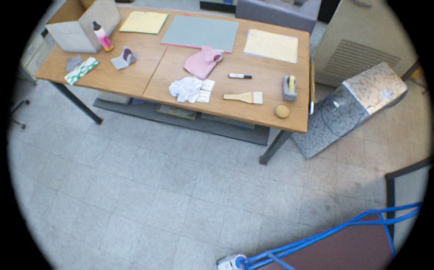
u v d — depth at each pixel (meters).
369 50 1.482
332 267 1.064
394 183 1.469
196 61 1.089
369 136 1.767
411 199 1.220
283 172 1.623
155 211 1.488
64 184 1.557
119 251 1.356
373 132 1.786
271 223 1.456
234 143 1.732
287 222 1.458
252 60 1.115
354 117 1.018
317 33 2.384
